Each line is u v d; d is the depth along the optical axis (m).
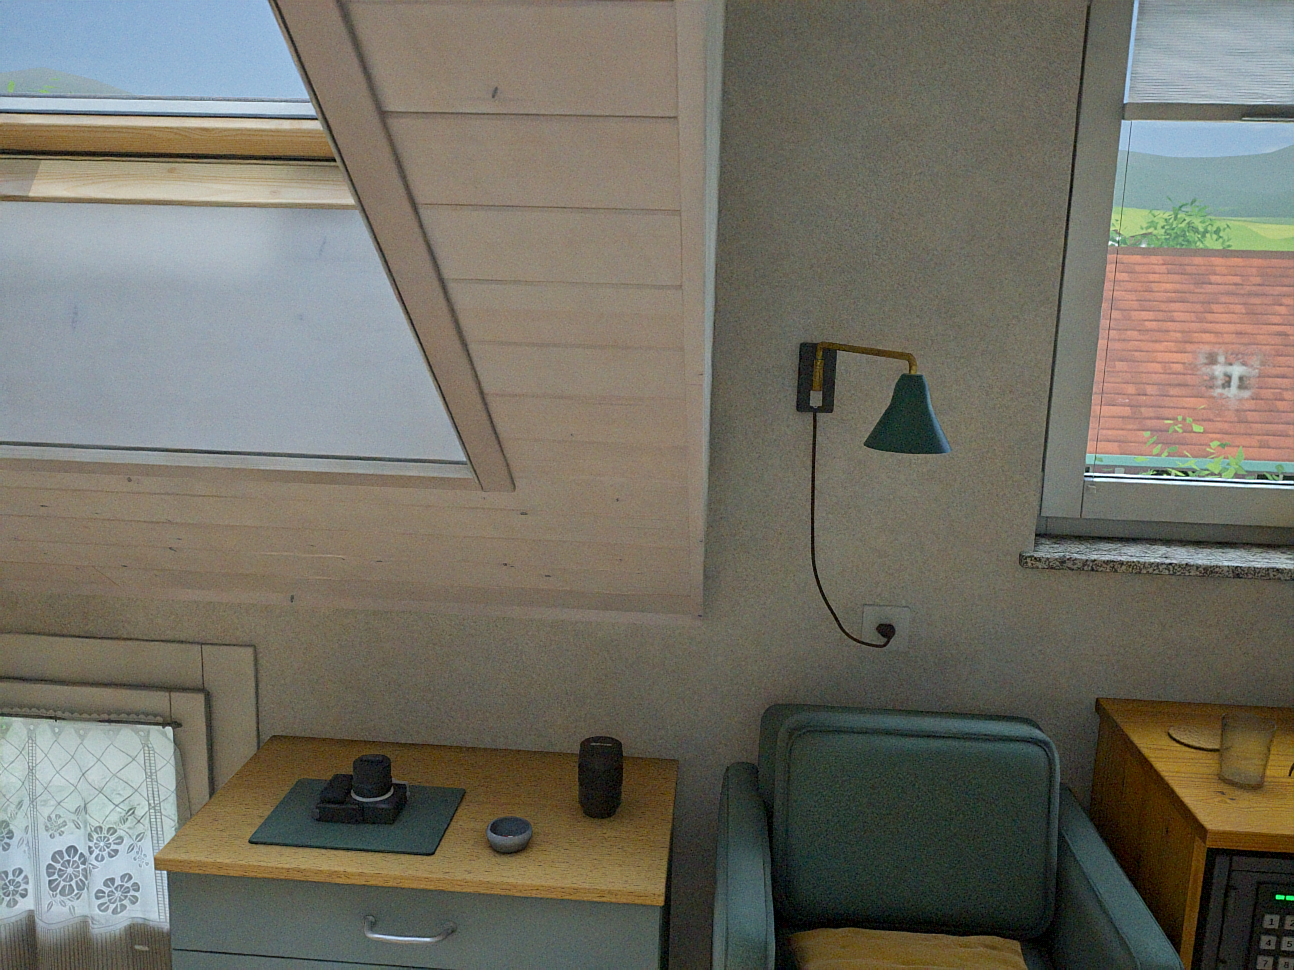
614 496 1.567
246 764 2.014
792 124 1.859
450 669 2.092
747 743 2.073
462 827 1.813
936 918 1.753
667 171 0.944
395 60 0.852
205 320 1.496
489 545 1.776
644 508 1.598
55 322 1.513
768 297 1.916
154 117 1.446
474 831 1.802
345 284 1.472
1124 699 1.992
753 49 1.842
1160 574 1.922
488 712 2.102
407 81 0.871
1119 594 1.966
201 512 1.732
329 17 0.801
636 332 1.177
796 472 1.970
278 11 0.800
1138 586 1.960
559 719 2.094
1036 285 1.878
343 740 2.125
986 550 1.969
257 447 1.523
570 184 0.968
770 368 1.939
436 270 1.086
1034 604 1.981
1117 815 1.884
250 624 2.106
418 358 1.483
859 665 2.028
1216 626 1.963
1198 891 1.595
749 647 2.038
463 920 1.707
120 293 1.498
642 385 1.277
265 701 2.134
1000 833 1.751
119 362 1.516
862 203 1.875
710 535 2.004
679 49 0.812
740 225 1.897
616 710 2.081
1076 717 2.014
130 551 1.921
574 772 2.020
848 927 1.784
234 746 2.140
